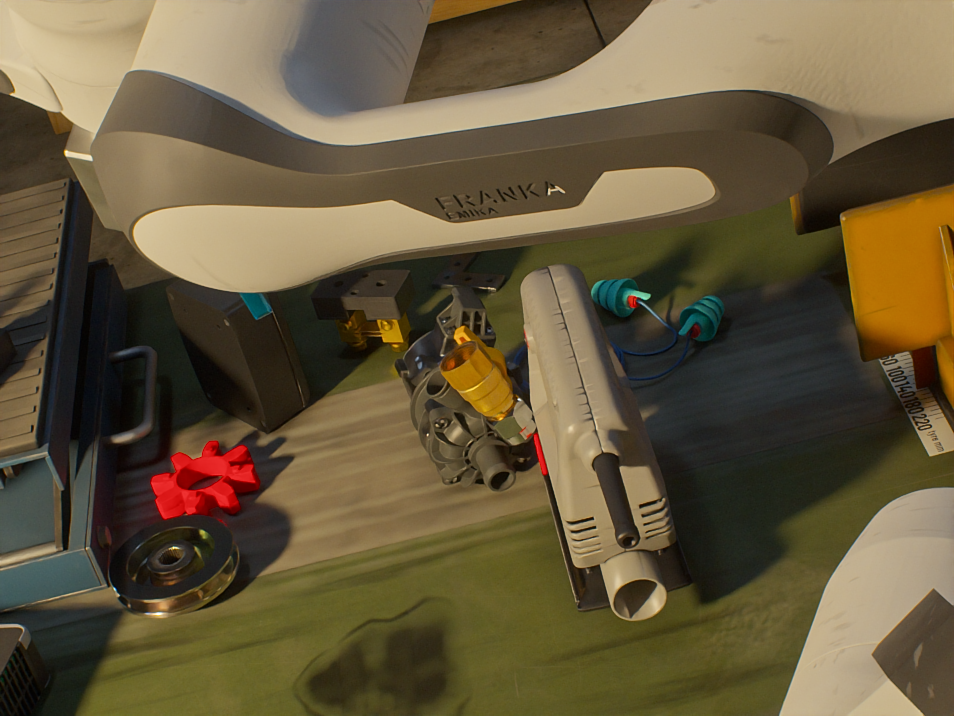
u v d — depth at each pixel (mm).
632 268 1574
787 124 585
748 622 1209
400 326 1532
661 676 1188
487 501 1368
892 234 1268
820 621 820
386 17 683
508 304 1572
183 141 643
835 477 1304
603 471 1128
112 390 1561
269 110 647
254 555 1377
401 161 624
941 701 699
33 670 1295
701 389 1418
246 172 641
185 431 1527
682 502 1319
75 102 788
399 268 1658
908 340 1316
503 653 1237
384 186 631
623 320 1516
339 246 663
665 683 1182
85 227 1618
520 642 1242
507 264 1623
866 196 1446
